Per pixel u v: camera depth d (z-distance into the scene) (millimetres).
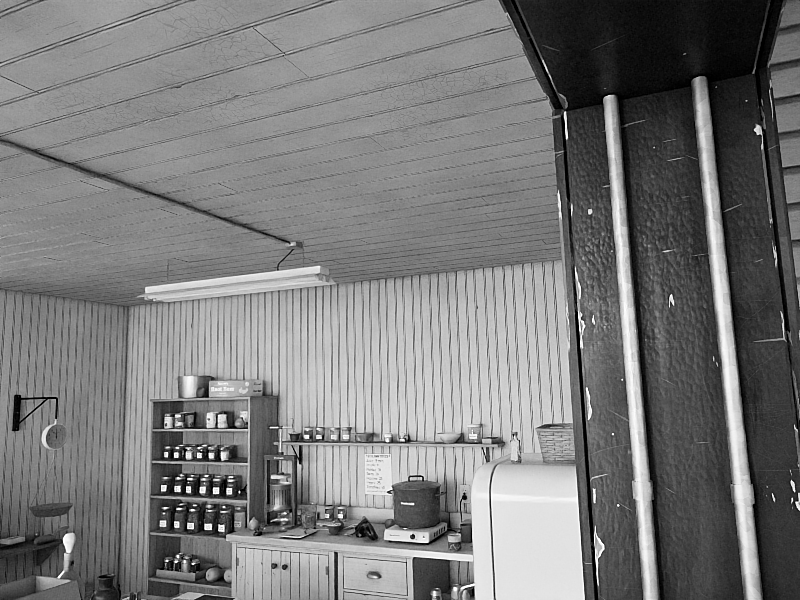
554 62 631
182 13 1363
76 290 4771
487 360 4259
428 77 1674
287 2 1335
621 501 666
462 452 4253
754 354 633
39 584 2707
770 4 561
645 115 706
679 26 574
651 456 660
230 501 4548
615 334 690
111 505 5325
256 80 1666
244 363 5077
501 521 2292
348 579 3824
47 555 4642
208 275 4328
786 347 624
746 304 642
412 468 4381
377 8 1365
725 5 544
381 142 2099
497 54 1568
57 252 3533
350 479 4564
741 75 669
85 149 2089
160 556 4891
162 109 1818
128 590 5271
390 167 2340
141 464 5384
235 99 1773
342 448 4622
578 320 719
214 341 5228
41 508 4424
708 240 646
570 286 724
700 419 646
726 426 621
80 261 3781
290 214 2917
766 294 635
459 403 4301
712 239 641
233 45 1493
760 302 637
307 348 4853
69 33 1428
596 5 539
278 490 4371
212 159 2214
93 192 2528
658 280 679
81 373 5171
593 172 722
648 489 636
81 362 5182
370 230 3248
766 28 598
